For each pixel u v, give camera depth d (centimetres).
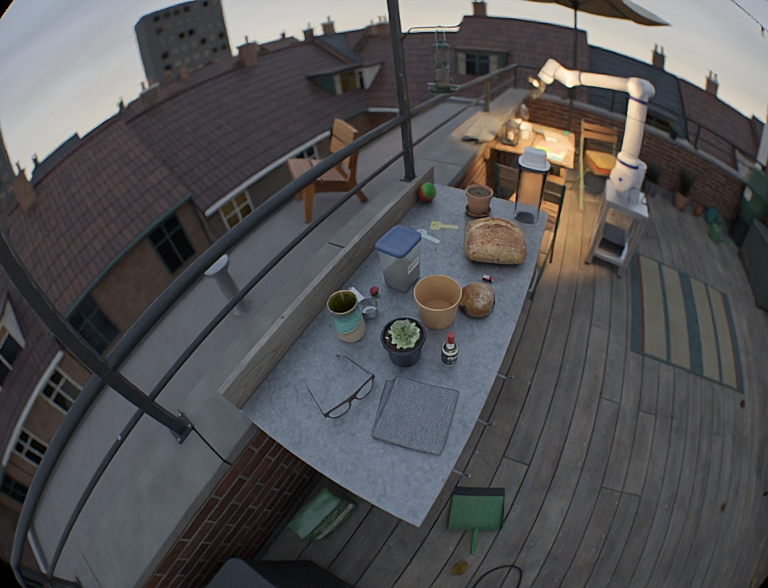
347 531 110.9
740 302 151.6
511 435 138.0
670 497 84.8
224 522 73.6
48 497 82.0
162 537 47.7
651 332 158.1
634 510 89.4
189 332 202.5
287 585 58.4
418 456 57.9
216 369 88.0
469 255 92.2
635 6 111.5
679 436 106.7
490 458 129.4
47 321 32.2
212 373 87.1
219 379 85.4
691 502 75.6
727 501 59.6
